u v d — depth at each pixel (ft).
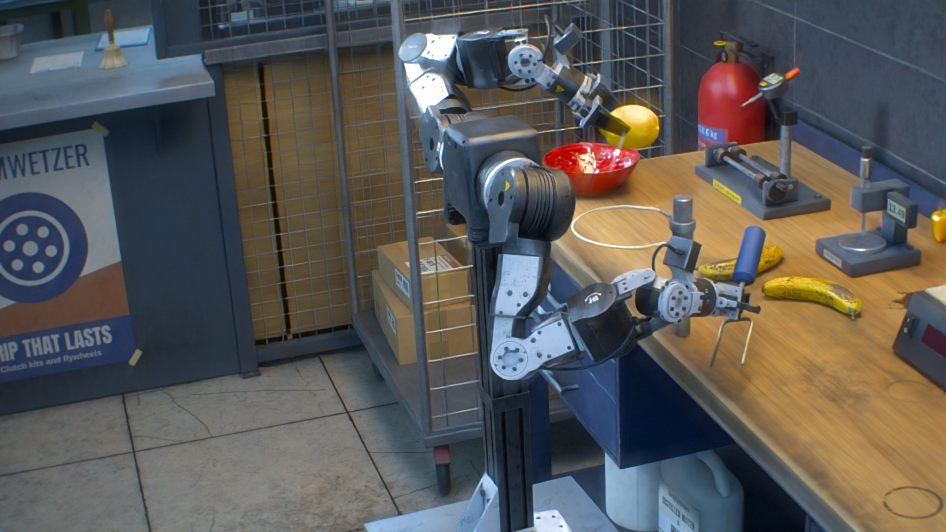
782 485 6.180
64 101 11.607
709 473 9.006
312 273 13.817
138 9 26.757
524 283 6.519
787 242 8.442
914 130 8.831
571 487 8.693
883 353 7.035
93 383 13.318
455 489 11.697
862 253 7.990
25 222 12.521
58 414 13.138
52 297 12.866
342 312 14.074
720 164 9.545
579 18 13.545
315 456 12.277
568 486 8.706
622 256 8.341
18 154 12.272
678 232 7.058
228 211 13.106
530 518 7.800
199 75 12.102
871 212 8.852
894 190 7.977
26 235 12.568
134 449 12.481
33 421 13.020
